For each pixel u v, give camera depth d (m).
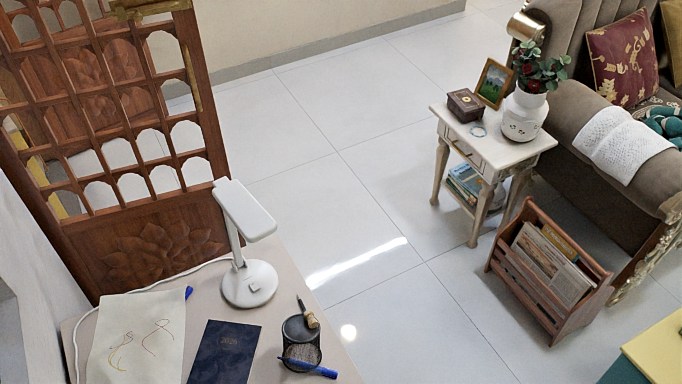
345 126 2.892
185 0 1.223
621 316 2.080
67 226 1.590
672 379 1.494
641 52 2.100
